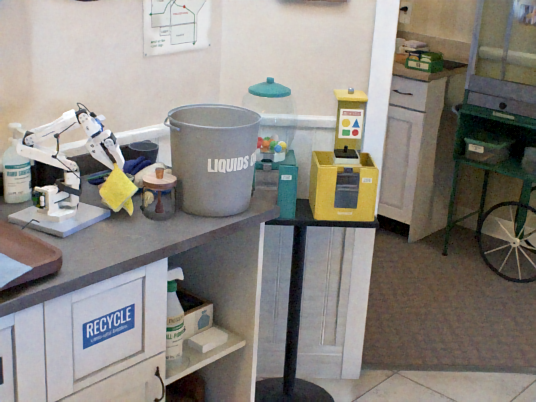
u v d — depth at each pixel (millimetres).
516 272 4152
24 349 1779
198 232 2062
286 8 2684
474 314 3705
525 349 3440
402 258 4234
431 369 3247
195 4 2578
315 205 2612
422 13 4584
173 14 2522
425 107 4163
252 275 2370
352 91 2575
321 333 3094
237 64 2737
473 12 4383
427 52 4191
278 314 3055
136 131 2536
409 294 3855
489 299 3853
